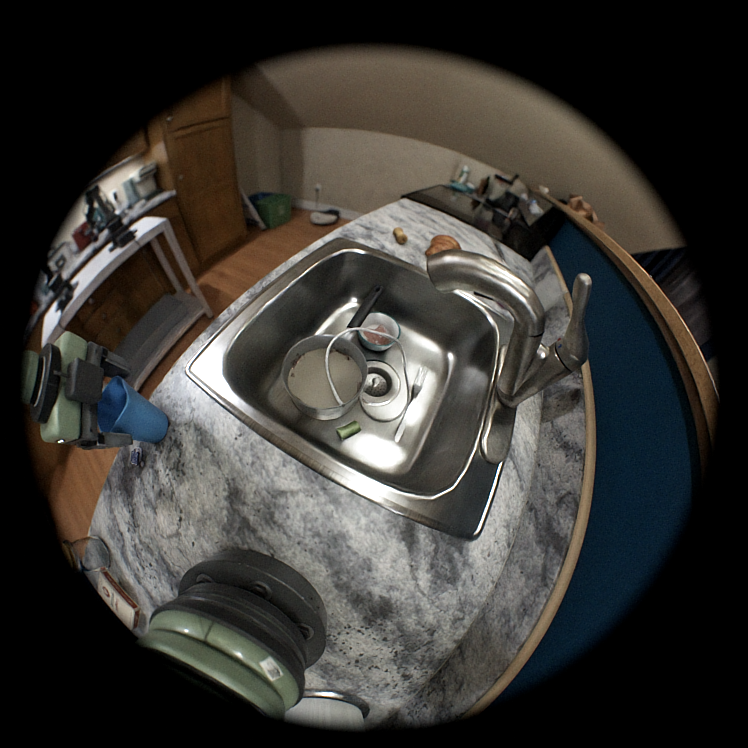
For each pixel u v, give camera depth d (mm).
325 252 417
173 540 162
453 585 198
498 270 175
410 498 243
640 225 421
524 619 113
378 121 982
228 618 73
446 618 173
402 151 1291
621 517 103
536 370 237
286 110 869
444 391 501
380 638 154
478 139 816
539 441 305
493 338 399
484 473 270
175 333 1085
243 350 323
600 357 239
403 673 120
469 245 572
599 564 93
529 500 254
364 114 908
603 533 115
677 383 79
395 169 1498
